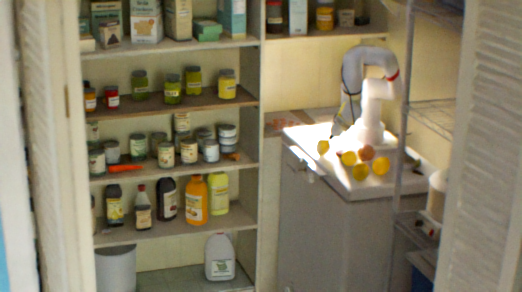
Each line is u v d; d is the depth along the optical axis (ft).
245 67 12.655
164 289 13.621
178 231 13.008
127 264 13.159
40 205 5.965
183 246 14.206
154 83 12.873
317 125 12.431
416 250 10.814
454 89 10.610
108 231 13.051
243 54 12.662
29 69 5.490
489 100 6.086
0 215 5.864
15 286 6.082
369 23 12.644
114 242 12.774
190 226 13.148
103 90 12.774
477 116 6.197
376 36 12.091
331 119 12.802
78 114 4.907
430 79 11.195
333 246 10.951
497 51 5.855
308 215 11.722
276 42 11.859
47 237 5.912
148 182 13.577
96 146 12.681
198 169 12.501
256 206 13.025
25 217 5.863
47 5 4.595
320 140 11.155
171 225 13.212
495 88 5.931
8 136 5.586
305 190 11.716
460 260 6.731
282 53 13.034
